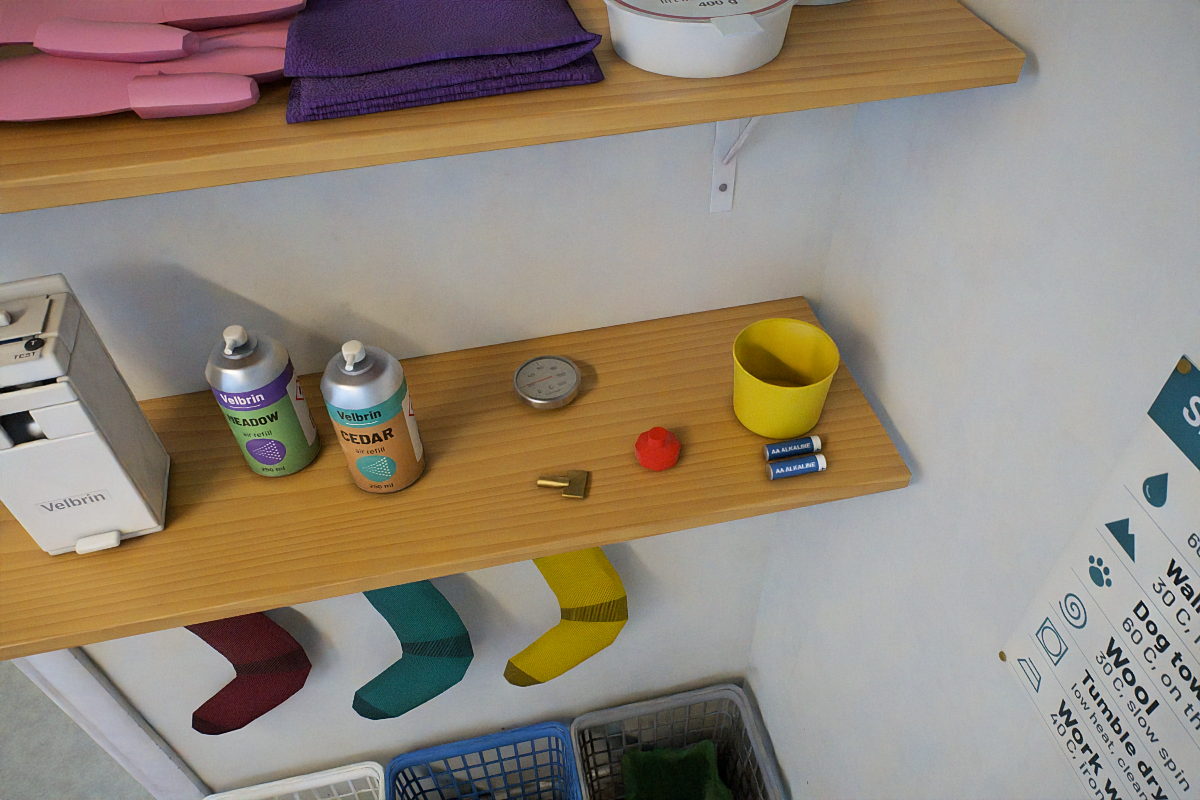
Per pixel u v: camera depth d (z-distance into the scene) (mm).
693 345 852
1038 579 613
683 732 1539
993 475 647
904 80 498
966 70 502
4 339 583
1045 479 586
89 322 647
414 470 727
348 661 1211
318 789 1470
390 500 725
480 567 693
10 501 638
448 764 1430
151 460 712
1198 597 470
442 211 745
